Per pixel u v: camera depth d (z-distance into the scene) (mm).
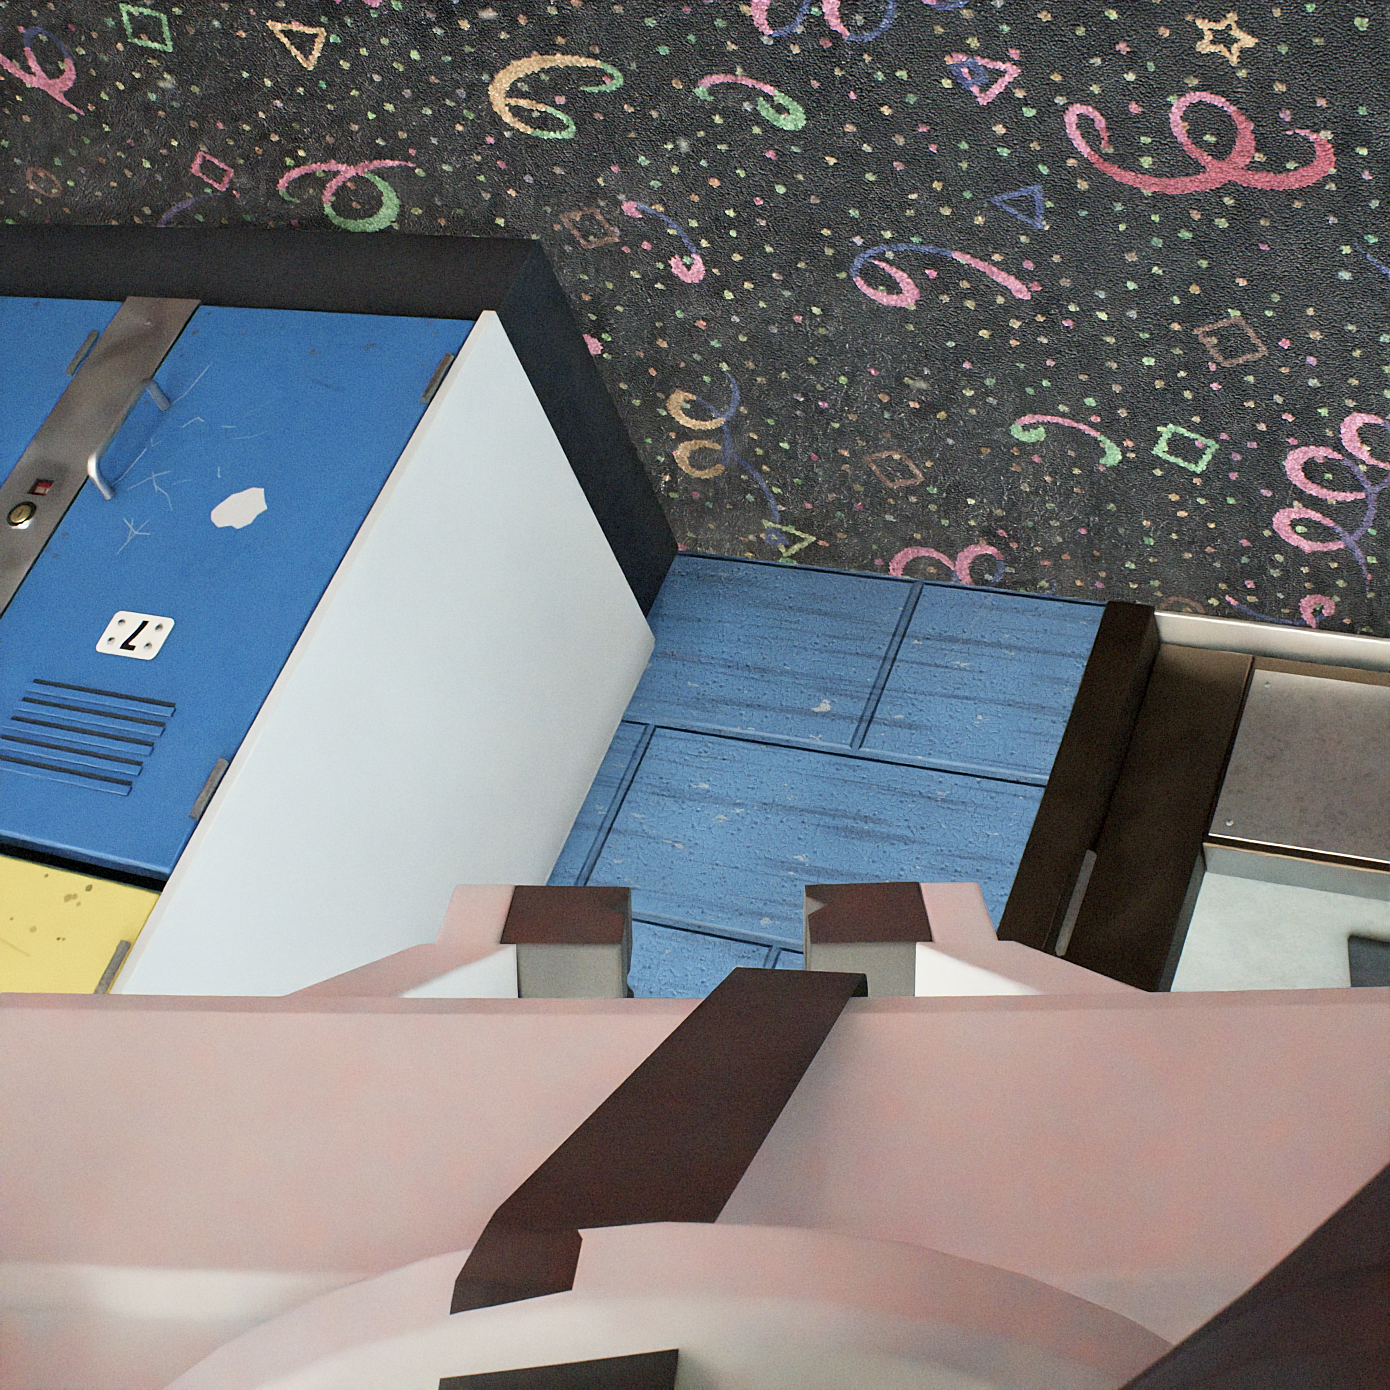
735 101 1686
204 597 1716
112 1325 103
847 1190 112
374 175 1916
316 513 1736
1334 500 1811
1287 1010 132
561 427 1989
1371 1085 121
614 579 2071
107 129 1993
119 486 1827
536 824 2000
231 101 1898
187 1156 115
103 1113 120
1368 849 1852
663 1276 76
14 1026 132
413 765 1804
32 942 1556
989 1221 108
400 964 166
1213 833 1906
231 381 1866
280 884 1658
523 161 1832
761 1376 75
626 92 1720
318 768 1684
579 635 2025
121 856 1580
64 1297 104
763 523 2145
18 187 2120
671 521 2199
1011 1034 130
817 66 1624
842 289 1823
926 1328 75
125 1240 107
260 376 1859
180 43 1856
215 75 1876
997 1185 112
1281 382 1720
